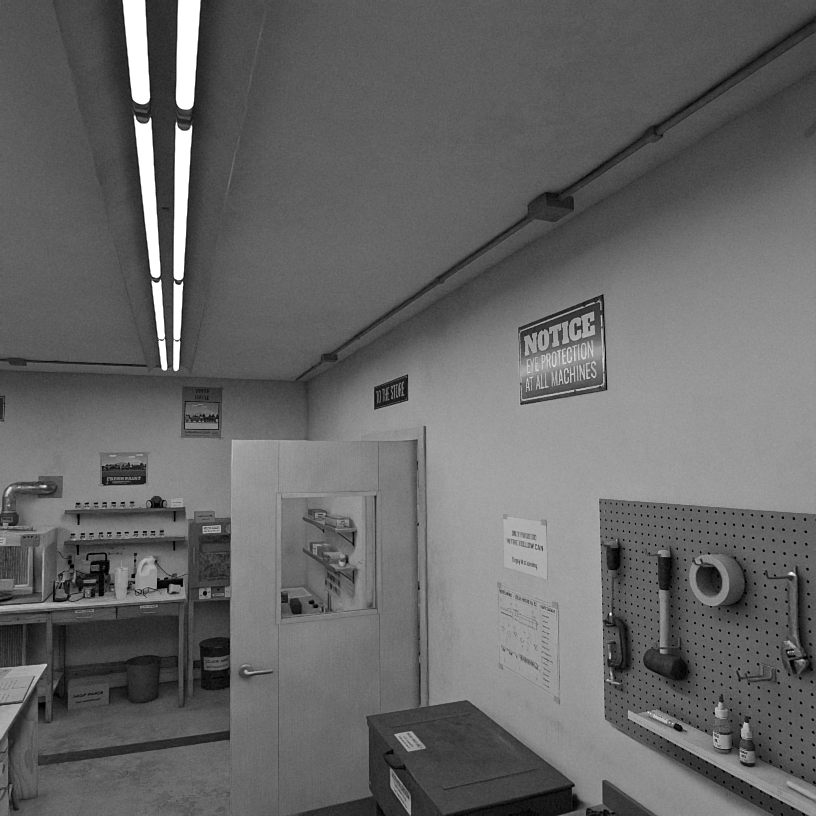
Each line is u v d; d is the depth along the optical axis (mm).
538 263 2235
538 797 1815
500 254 2405
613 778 1787
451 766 1982
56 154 1573
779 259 1326
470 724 2304
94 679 4937
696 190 1548
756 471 1372
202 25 1045
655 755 1633
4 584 4637
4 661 4838
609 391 1855
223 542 5424
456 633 2811
